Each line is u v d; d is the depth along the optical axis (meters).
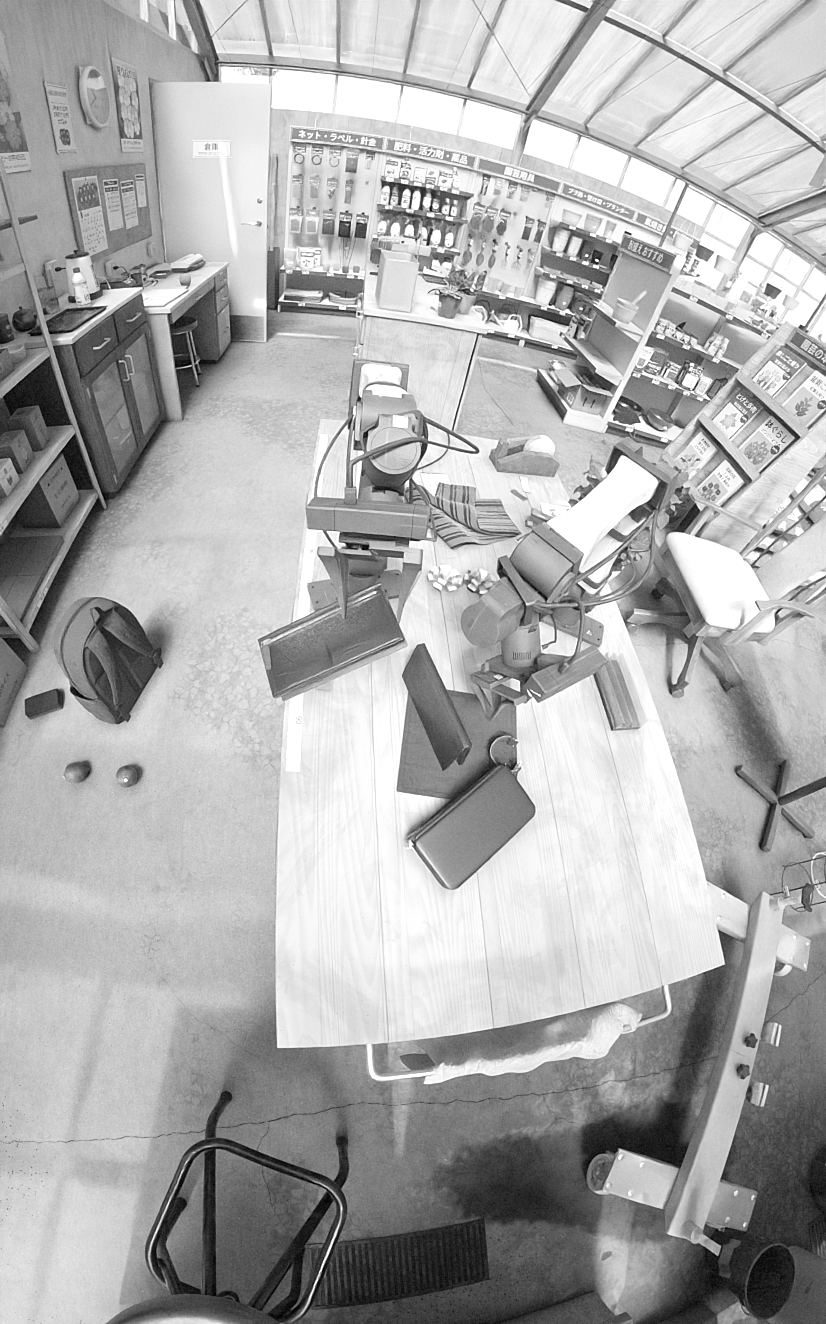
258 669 1.617
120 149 1.545
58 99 0.995
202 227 2.403
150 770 1.341
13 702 1.339
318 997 0.516
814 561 1.476
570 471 2.836
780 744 1.899
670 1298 0.650
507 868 0.657
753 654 2.217
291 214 3.141
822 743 1.968
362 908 0.592
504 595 0.536
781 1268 0.602
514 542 1.075
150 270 2.309
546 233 3.496
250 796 1.369
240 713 1.512
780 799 1.646
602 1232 0.777
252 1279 0.621
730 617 1.525
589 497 0.539
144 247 2.202
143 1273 0.571
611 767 0.785
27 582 1.454
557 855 0.681
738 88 1.691
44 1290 0.480
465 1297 0.656
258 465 2.273
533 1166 0.889
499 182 2.985
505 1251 0.740
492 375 3.592
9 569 1.468
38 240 1.274
